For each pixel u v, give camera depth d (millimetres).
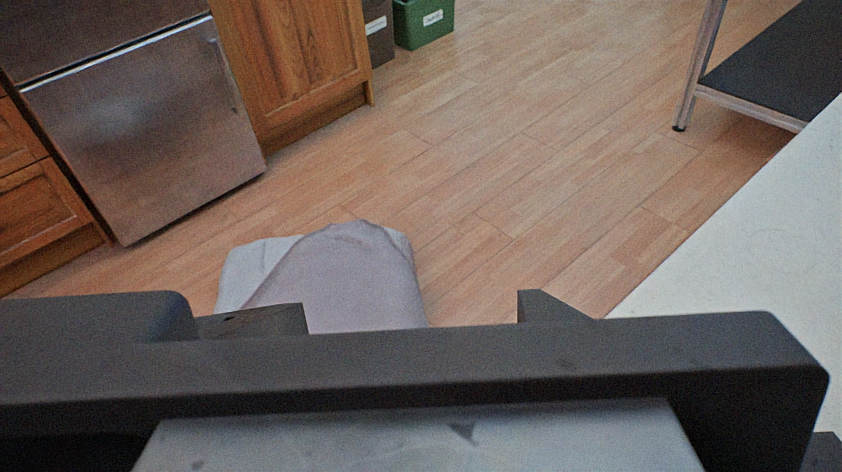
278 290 1486
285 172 2264
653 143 2188
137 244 2041
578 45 2778
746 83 2006
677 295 574
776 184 675
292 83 2176
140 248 2025
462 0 3266
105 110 1692
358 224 1672
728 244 616
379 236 1617
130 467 50
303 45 2122
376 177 2191
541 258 1824
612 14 2978
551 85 2544
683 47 2676
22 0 1423
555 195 2028
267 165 2308
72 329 53
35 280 1957
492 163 2188
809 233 617
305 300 1464
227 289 1548
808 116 1842
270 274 1501
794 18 2303
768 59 2104
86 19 1538
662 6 2991
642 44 2730
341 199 2117
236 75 1999
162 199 1972
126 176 1841
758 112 1950
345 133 2420
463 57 2795
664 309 564
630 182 2042
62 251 1970
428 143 2317
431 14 2824
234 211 2123
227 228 2059
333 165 2269
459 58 2791
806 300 556
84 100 1639
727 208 654
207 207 2153
